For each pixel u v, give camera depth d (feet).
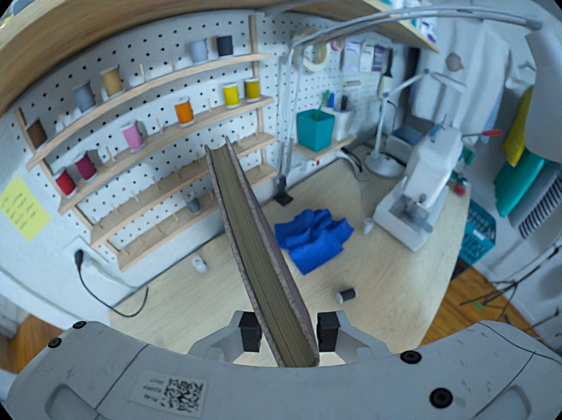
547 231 1.576
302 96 1.505
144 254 1.073
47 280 0.650
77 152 0.595
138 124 0.800
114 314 1.188
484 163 2.839
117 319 1.163
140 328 1.155
